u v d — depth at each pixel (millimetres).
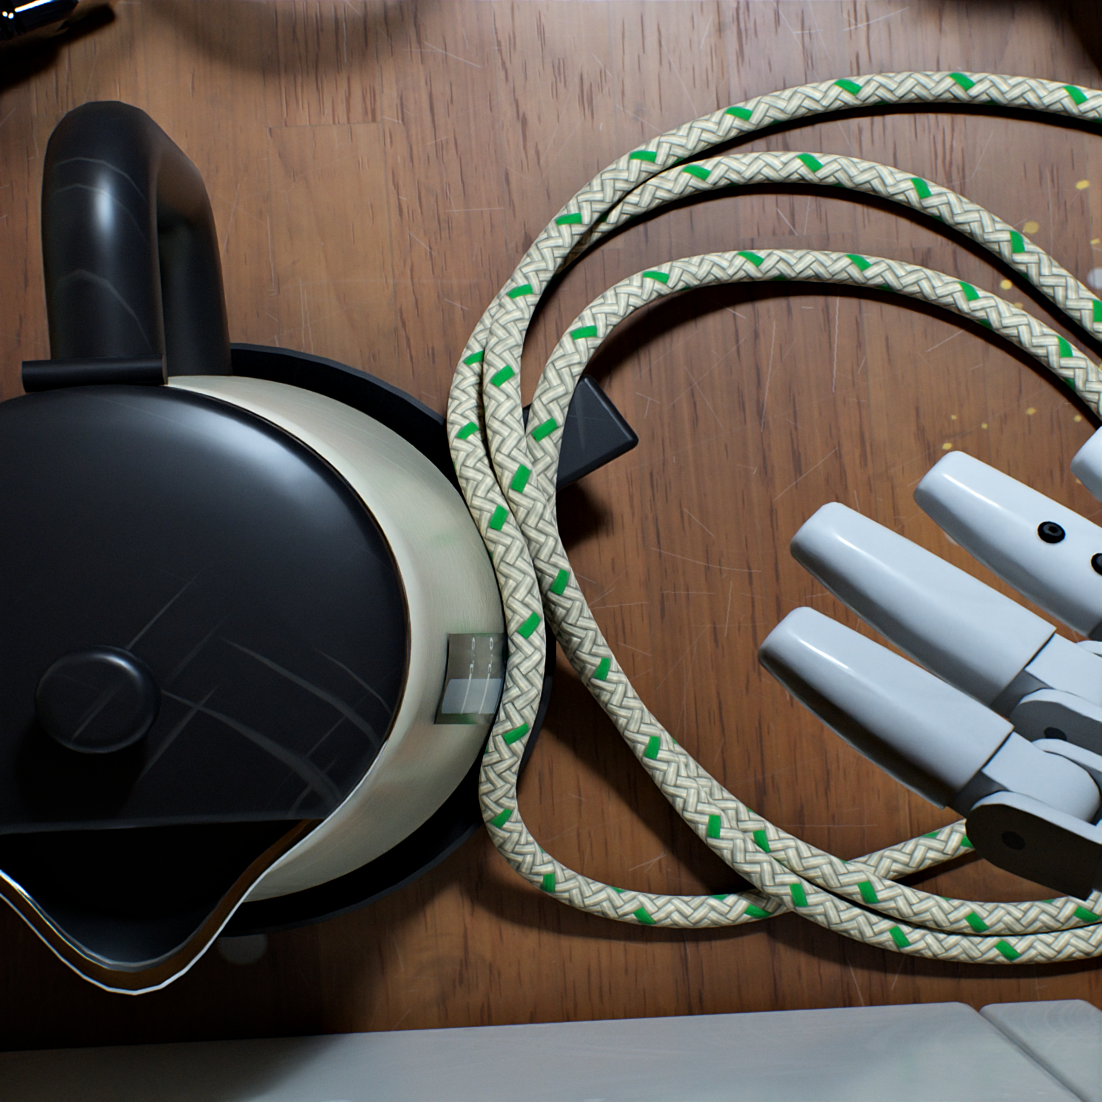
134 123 613
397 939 795
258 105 804
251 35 804
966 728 331
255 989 794
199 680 574
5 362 801
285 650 576
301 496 579
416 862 774
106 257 593
